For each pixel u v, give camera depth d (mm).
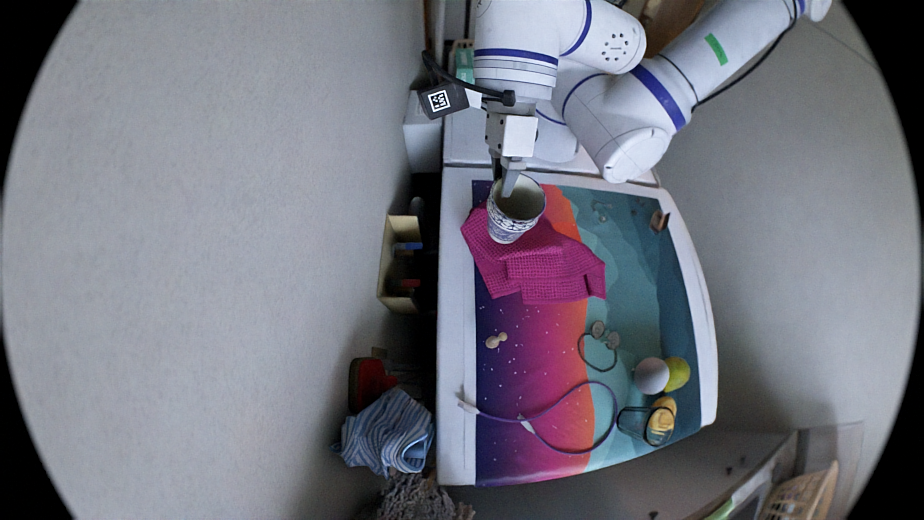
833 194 290
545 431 392
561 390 422
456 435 390
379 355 509
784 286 600
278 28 130
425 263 838
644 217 578
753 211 785
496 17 186
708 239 1131
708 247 1133
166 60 50
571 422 398
